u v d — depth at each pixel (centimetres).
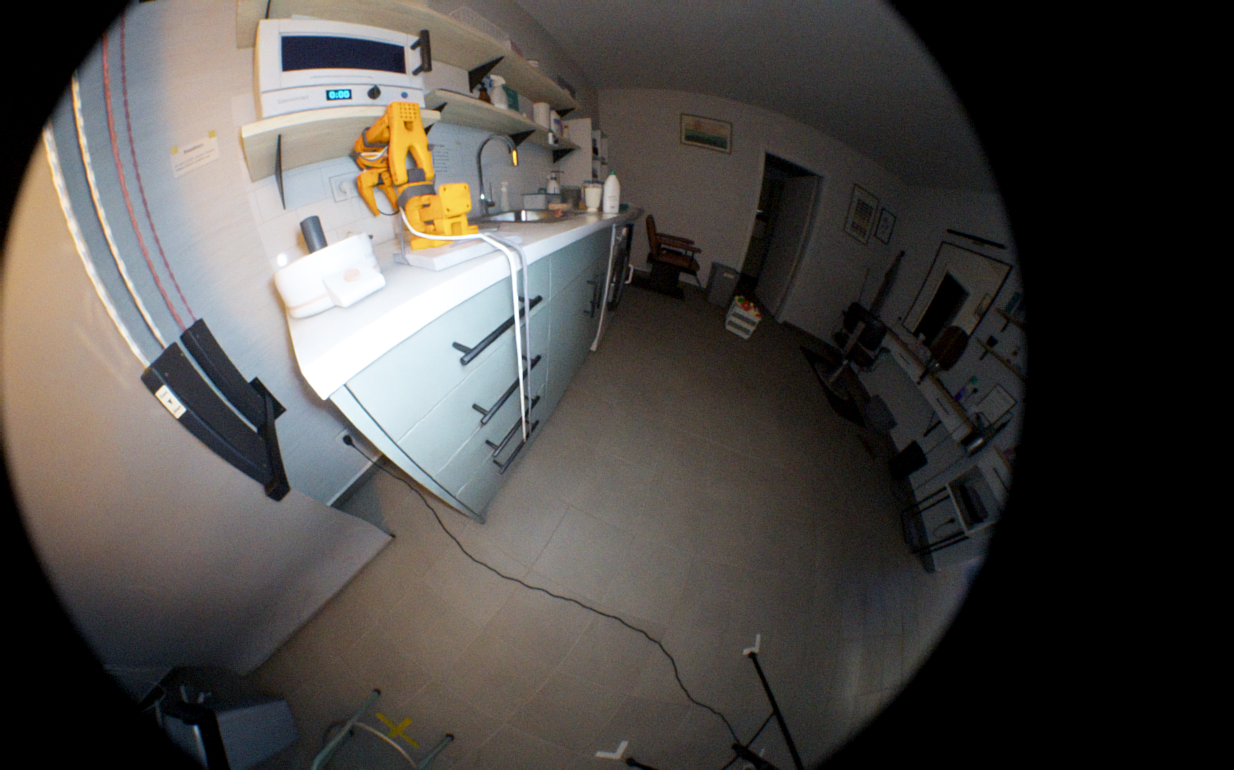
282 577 25.2
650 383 118.8
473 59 39.0
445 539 65.7
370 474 84.4
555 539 64.3
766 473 57.5
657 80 85.9
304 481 55.6
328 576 40.1
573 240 43.5
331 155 33.3
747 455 69.2
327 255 16.6
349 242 18.5
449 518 72.6
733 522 48.8
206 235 16.2
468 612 43.2
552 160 123.6
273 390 43.9
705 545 46.9
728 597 25.6
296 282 15.6
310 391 55.6
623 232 110.7
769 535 35.3
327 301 18.5
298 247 40.1
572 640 32.5
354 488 77.1
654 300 201.7
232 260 25.1
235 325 30.4
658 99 110.2
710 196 150.2
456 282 21.3
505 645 33.0
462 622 39.9
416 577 52.4
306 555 35.5
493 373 41.2
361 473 79.8
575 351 94.0
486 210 85.6
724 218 153.5
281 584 23.8
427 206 27.3
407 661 23.7
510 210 105.0
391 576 51.1
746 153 90.9
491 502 78.0
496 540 65.6
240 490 21.0
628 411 106.0
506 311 38.1
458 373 32.5
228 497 17.8
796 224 101.8
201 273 18.1
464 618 41.2
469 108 47.1
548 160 119.9
